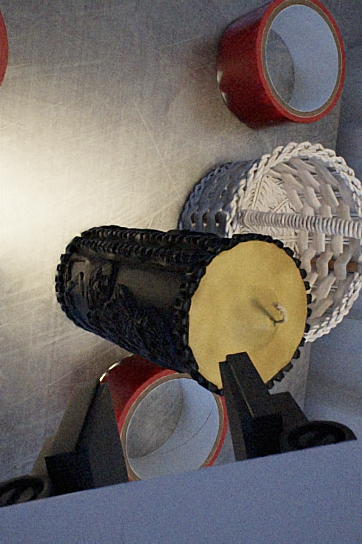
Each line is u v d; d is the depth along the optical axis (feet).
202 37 1.313
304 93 1.454
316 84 1.424
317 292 1.439
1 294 1.109
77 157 1.168
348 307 1.359
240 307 0.773
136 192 1.258
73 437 0.313
